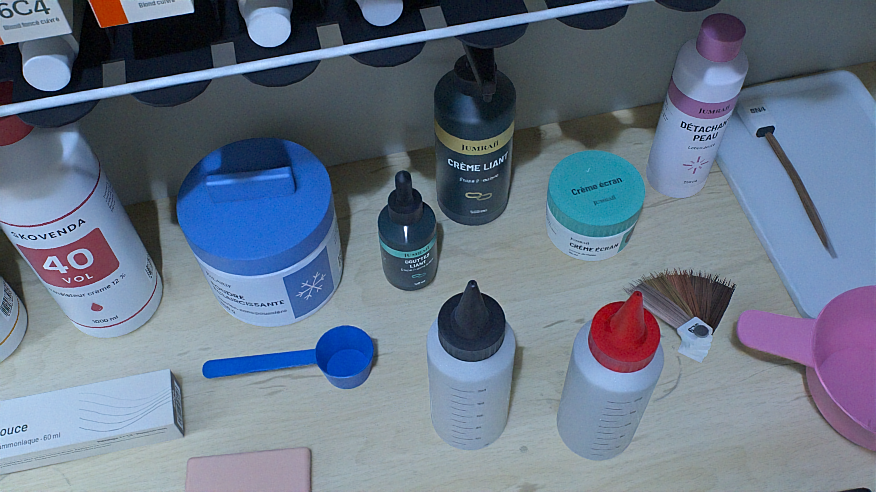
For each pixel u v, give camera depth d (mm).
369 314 710
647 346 524
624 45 764
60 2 390
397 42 451
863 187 770
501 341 540
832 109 824
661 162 745
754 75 840
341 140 777
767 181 776
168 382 639
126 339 701
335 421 657
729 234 748
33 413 625
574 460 636
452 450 642
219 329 704
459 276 729
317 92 723
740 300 710
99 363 689
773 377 671
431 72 735
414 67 726
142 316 698
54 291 645
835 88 840
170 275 735
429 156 805
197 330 704
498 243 747
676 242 744
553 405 661
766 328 626
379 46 450
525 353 686
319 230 637
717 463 633
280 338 698
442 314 539
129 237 648
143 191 771
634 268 730
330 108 742
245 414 662
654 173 763
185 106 702
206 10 473
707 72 654
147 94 438
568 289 719
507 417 656
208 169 663
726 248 740
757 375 672
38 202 555
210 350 693
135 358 691
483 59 592
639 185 708
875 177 777
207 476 622
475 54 595
